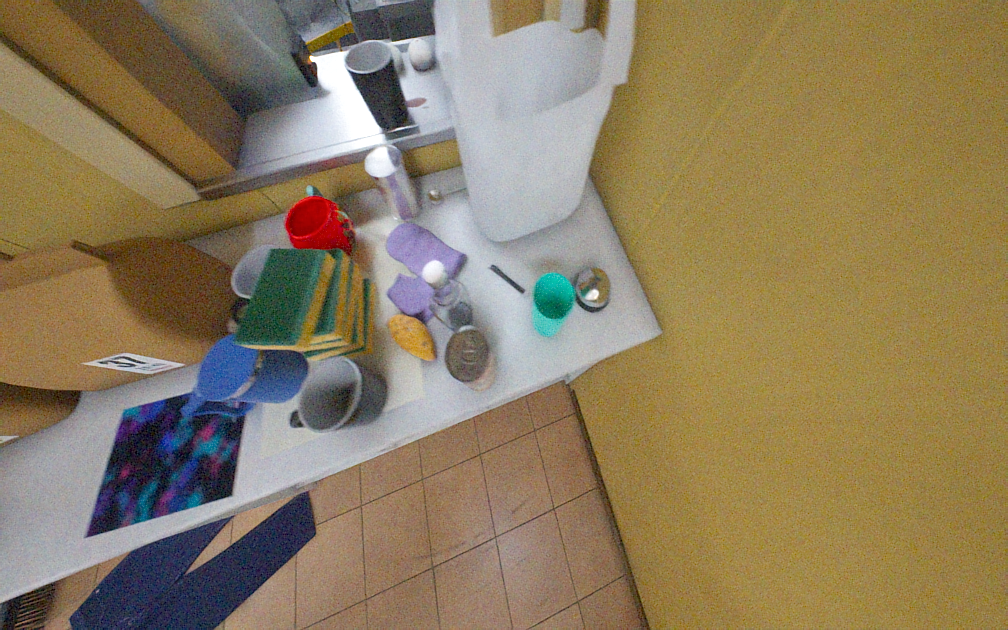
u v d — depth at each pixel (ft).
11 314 0.950
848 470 0.802
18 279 0.925
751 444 1.133
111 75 1.007
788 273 0.845
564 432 4.063
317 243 1.400
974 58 0.457
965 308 0.530
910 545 0.695
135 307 1.060
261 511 3.570
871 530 0.775
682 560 1.956
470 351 1.128
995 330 0.501
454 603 3.304
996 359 0.507
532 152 1.197
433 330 1.515
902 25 0.525
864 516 0.786
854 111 0.621
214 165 1.398
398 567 3.413
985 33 0.441
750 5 0.773
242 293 1.253
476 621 3.250
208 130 1.340
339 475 3.760
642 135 1.353
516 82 1.410
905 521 0.695
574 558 3.509
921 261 0.574
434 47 2.531
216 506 1.181
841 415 0.789
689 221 1.189
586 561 3.502
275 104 1.875
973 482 0.568
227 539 3.444
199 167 1.379
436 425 1.369
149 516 1.155
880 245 0.631
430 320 1.537
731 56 0.858
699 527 1.649
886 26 0.545
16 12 0.809
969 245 0.509
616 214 1.768
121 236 1.522
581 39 1.303
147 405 1.320
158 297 1.145
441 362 1.451
